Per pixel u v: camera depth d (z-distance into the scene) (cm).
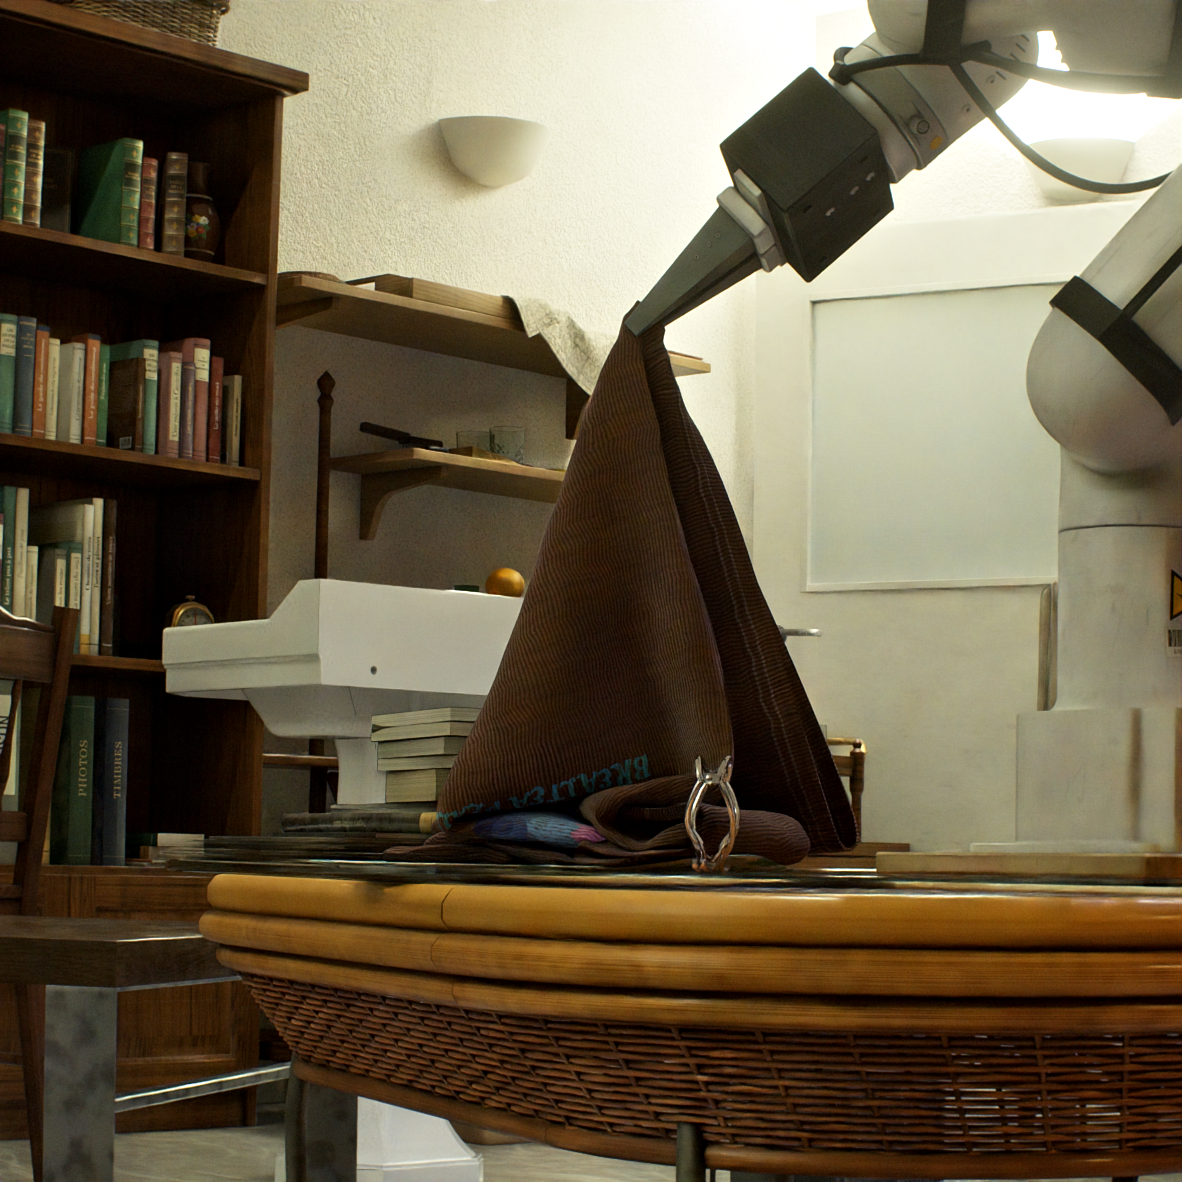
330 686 418.8
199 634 422.1
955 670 655.9
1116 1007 129.9
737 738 154.7
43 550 499.8
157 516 549.4
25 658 398.9
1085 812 145.4
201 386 524.2
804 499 677.4
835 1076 132.6
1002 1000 129.5
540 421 638.2
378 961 153.9
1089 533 149.6
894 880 658.4
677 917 132.8
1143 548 148.3
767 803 155.3
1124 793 143.3
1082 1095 132.6
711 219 156.1
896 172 156.5
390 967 155.5
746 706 154.7
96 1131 212.4
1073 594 150.2
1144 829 143.2
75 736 496.9
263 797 571.5
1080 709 146.2
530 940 138.6
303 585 403.3
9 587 489.0
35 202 496.4
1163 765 142.6
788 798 154.5
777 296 685.8
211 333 543.7
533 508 635.1
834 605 671.7
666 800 149.9
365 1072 174.2
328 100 593.8
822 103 152.4
